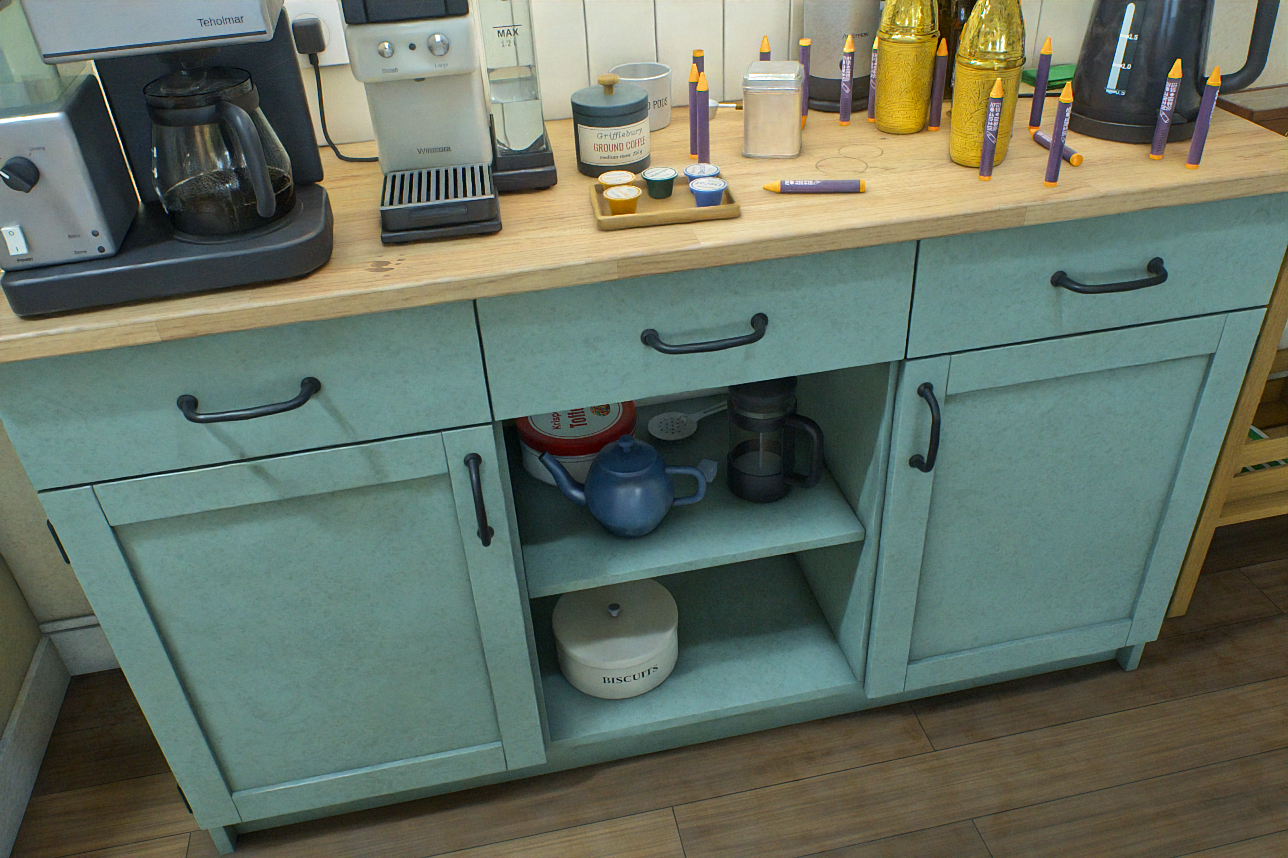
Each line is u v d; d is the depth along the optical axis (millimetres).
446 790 1570
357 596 1270
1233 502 1719
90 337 983
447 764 1460
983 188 1150
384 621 1301
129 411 1062
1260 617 1794
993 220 1116
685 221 1105
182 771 1363
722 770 1586
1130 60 1214
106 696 1772
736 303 1138
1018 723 1631
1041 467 1386
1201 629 1777
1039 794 1522
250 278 1014
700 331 1149
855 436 1418
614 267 1055
